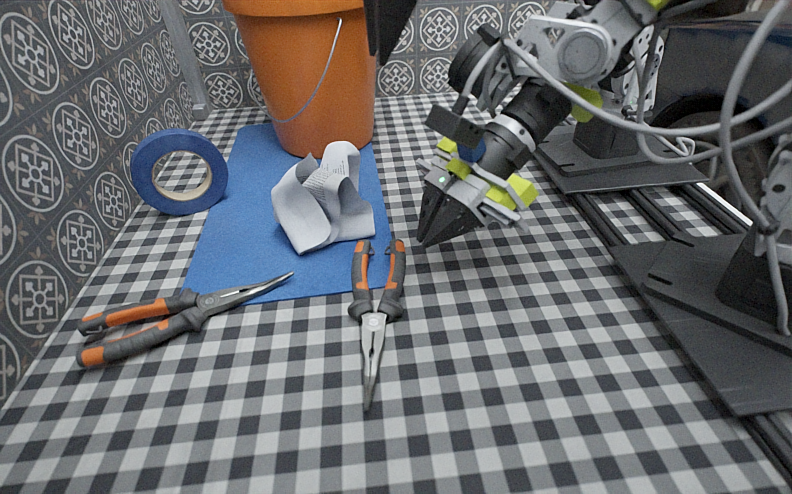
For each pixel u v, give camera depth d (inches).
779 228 14.41
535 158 30.02
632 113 22.07
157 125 30.87
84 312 20.07
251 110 39.17
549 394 15.85
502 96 18.84
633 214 24.41
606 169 26.06
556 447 14.32
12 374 16.90
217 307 19.22
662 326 18.09
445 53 38.49
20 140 18.42
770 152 52.91
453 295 19.99
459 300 19.73
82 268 21.51
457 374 16.67
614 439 14.45
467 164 17.62
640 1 13.40
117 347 17.22
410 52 38.13
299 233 22.16
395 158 30.83
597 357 17.02
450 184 18.64
